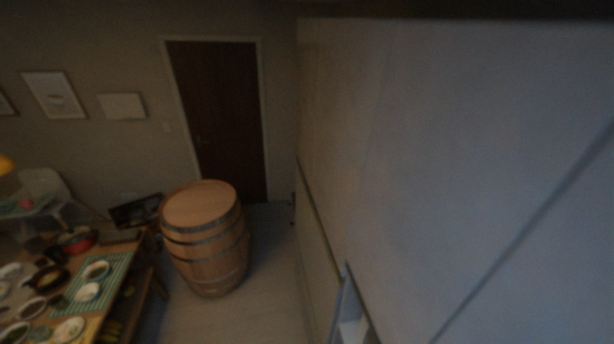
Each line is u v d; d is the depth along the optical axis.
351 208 0.638
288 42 2.235
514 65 0.211
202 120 2.483
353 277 0.704
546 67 0.188
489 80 0.235
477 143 0.254
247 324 1.981
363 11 1.633
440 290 0.330
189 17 1.977
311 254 1.294
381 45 0.421
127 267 1.587
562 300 0.192
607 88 0.157
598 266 0.169
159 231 2.629
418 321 0.387
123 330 1.531
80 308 1.354
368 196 0.528
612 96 0.155
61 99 2.101
